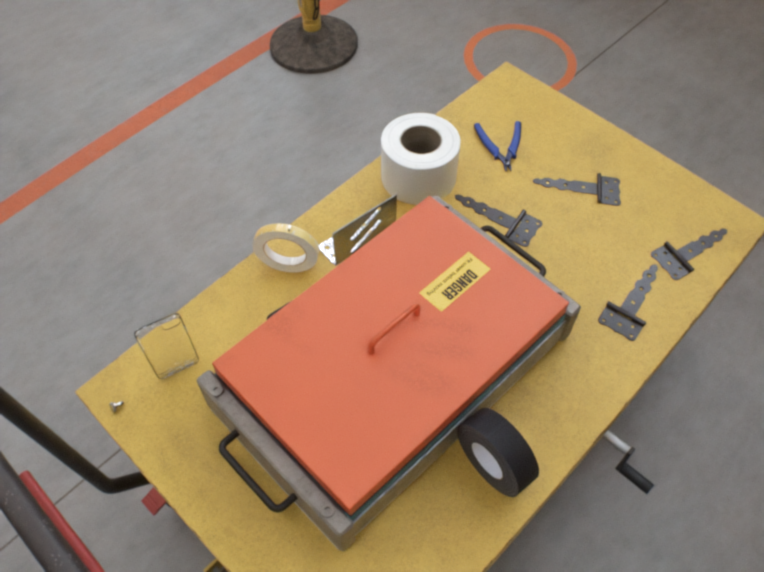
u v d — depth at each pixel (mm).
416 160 1380
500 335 1141
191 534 1546
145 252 1964
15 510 557
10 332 1829
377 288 1192
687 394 1714
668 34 2468
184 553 1523
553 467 1156
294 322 1159
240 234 1994
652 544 1520
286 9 2553
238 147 2176
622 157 1526
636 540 1526
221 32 2487
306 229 1427
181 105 2284
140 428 1200
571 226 1425
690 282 1349
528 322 1154
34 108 2295
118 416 1212
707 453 1630
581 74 2347
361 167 2125
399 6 2554
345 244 1346
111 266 1940
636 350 1271
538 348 1186
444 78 2337
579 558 1508
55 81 2366
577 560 1506
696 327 1816
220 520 1115
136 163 2148
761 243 1961
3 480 571
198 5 2579
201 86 2331
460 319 1158
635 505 1568
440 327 1151
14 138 2220
